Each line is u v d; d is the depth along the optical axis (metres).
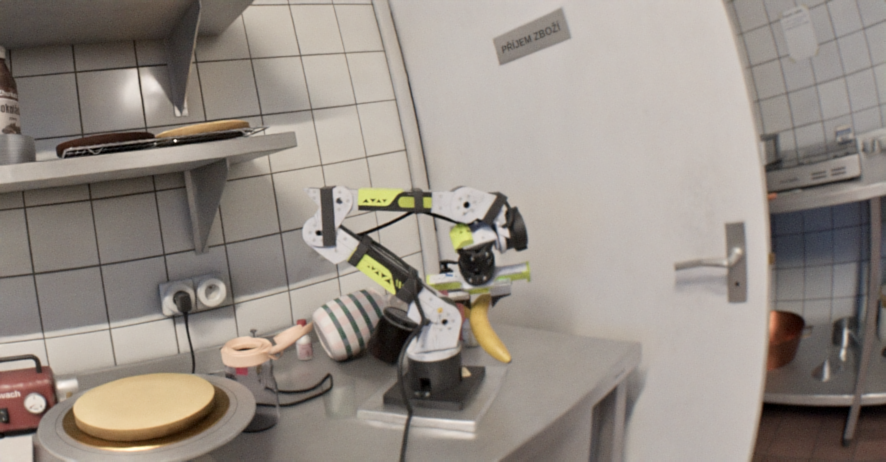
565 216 0.866
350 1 1.387
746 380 0.397
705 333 0.507
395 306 0.992
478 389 0.630
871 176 0.446
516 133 1.001
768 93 1.077
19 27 1.006
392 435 0.604
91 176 0.899
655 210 0.648
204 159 0.890
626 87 0.708
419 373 0.669
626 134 0.714
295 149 1.243
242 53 1.266
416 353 0.687
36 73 1.135
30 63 1.137
